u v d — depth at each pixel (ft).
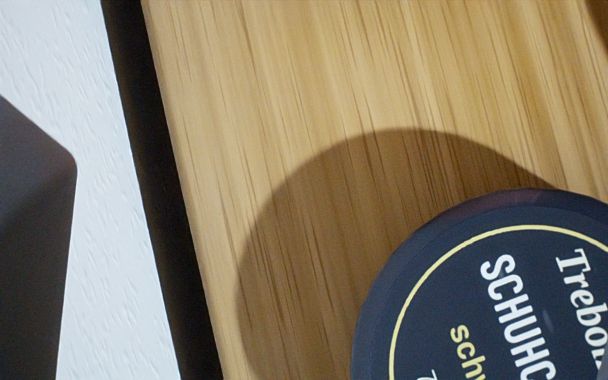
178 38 1.312
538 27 1.263
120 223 1.246
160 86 1.310
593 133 1.240
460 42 1.271
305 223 1.265
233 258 1.270
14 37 1.093
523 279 1.146
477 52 1.267
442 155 1.257
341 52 1.286
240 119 1.290
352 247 1.255
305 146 1.277
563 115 1.246
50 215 0.185
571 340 1.133
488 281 1.150
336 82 1.282
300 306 1.254
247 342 1.256
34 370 0.192
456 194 1.249
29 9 1.149
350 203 1.262
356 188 1.264
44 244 0.185
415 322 1.154
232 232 1.274
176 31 1.313
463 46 1.270
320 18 1.294
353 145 1.270
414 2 1.283
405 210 1.254
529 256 1.149
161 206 1.402
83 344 1.064
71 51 1.236
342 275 1.253
